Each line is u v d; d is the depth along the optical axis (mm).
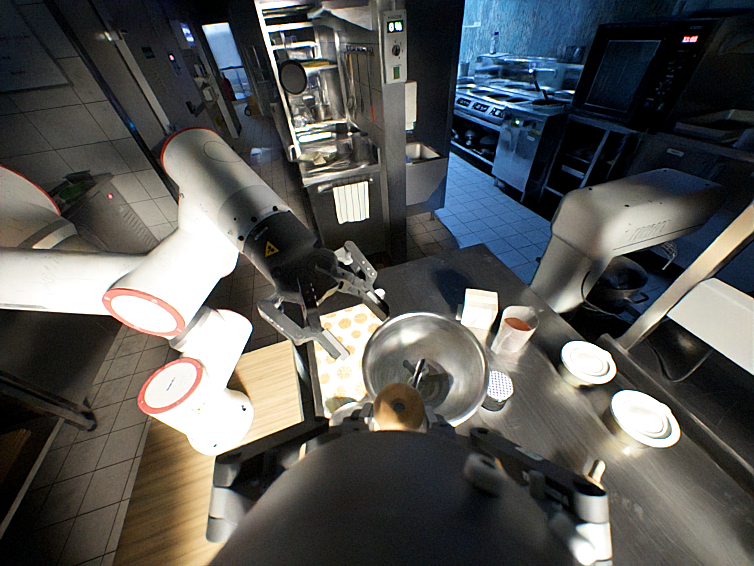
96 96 1971
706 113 1819
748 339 471
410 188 1997
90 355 1674
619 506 503
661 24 1685
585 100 2229
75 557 1191
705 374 690
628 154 2438
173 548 512
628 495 513
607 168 2635
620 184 826
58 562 1184
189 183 295
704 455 547
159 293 276
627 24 1842
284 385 732
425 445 52
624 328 1123
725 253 472
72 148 2120
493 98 3229
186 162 291
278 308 278
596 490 84
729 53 1616
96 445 1530
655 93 1801
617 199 766
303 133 3000
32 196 445
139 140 2237
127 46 2304
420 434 57
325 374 751
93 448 1520
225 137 5067
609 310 1073
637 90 1843
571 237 849
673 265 2132
